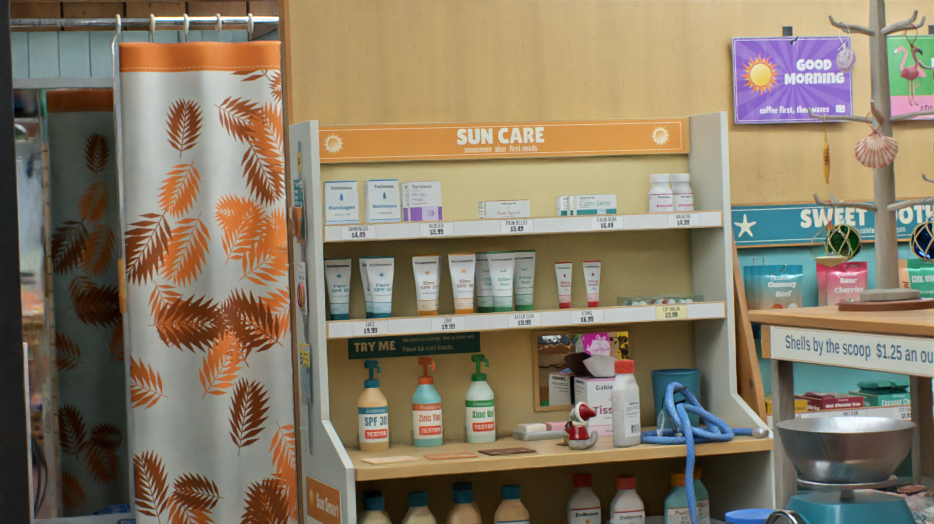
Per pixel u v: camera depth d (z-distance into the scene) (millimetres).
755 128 4878
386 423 4500
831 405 4699
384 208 4474
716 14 4847
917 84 4974
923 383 3435
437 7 4647
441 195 4483
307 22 4559
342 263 4511
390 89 4616
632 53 4786
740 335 4667
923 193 5009
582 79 4750
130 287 5939
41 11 6804
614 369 4667
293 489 6098
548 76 4725
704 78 4839
